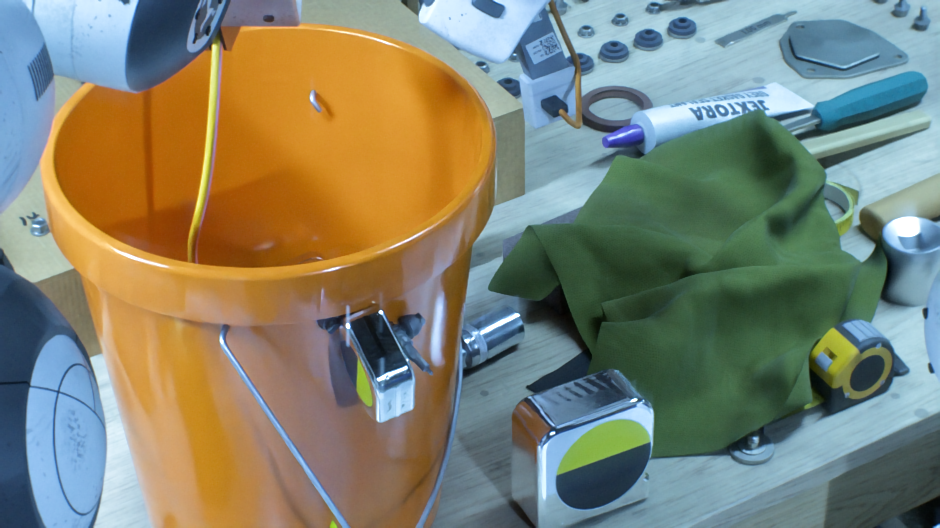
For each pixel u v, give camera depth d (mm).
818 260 1751
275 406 1414
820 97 1978
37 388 777
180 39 1134
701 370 1676
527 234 1780
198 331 1380
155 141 1544
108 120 1507
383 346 1354
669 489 1611
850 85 1992
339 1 1952
